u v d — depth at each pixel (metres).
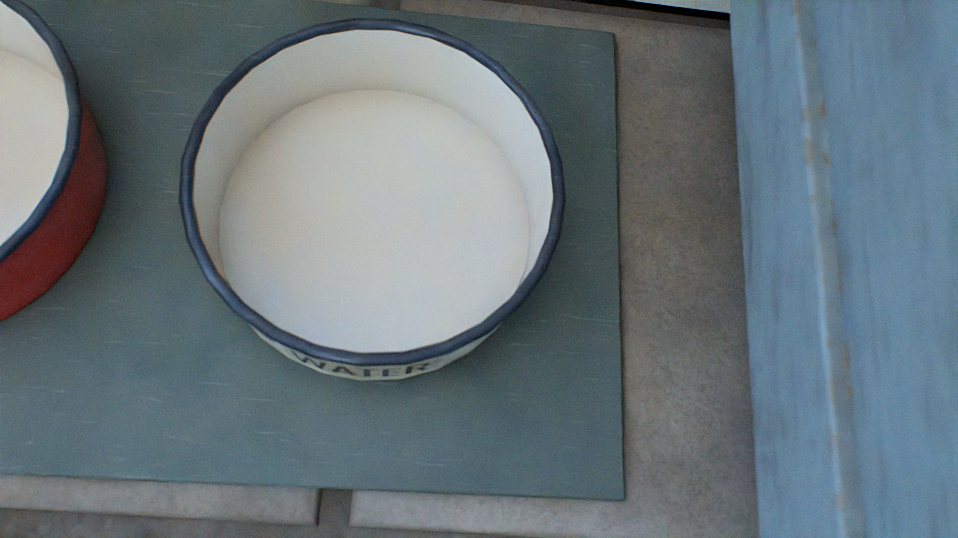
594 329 0.410
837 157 0.270
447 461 0.380
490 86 0.398
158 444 0.367
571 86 0.454
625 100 0.462
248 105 0.389
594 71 0.459
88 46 0.425
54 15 0.428
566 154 0.440
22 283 0.358
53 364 0.372
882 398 0.233
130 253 0.393
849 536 0.236
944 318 0.210
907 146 0.232
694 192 0.449
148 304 0.386
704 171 0.454
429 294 0.400
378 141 0.423
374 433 0.380
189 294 0.390
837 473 0.242
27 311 0.378
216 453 0.368
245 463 0.369
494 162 0.427
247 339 0.387
